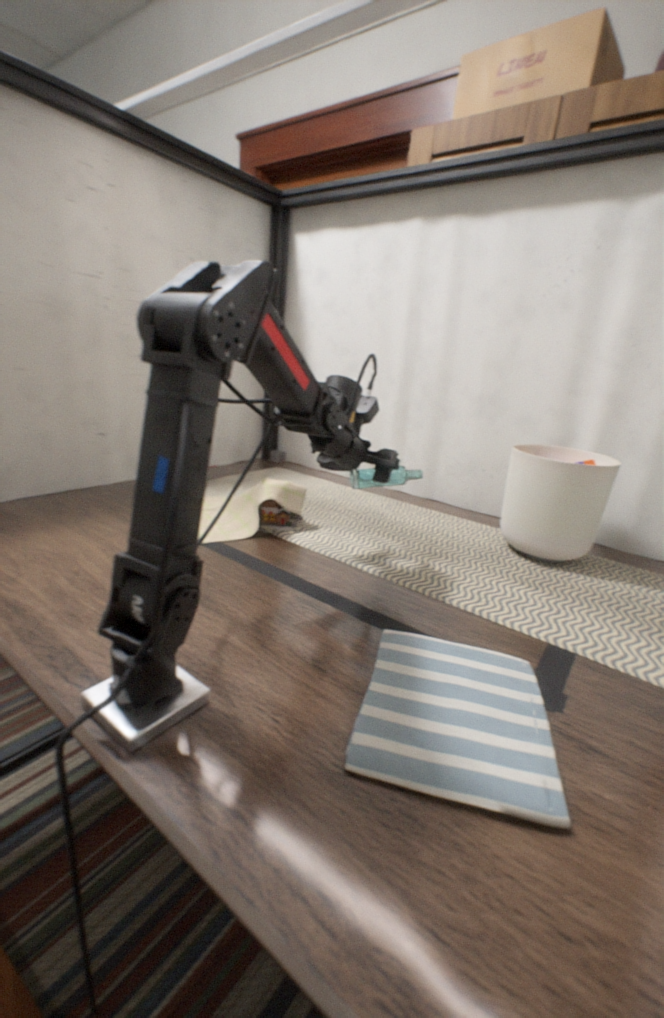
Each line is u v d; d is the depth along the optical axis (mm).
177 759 412
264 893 316
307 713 479
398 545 943
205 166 1122
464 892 327
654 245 888
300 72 1890
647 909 328
